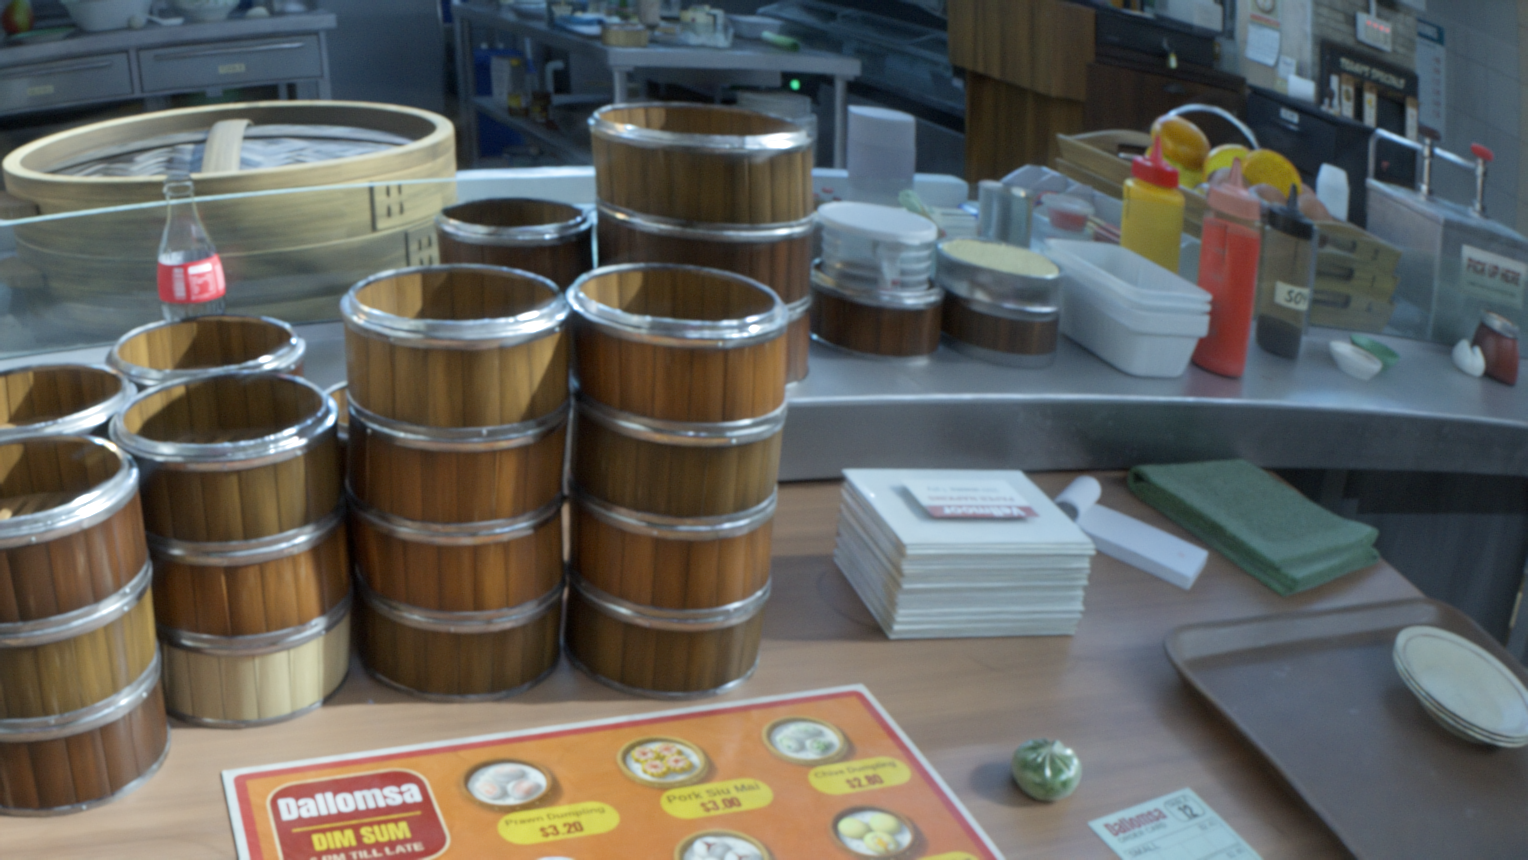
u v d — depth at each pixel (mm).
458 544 769
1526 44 2230
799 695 793
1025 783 680
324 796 773
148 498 778
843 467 1013
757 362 687
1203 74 2669
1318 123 2222
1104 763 697
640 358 700
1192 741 698
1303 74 2392
